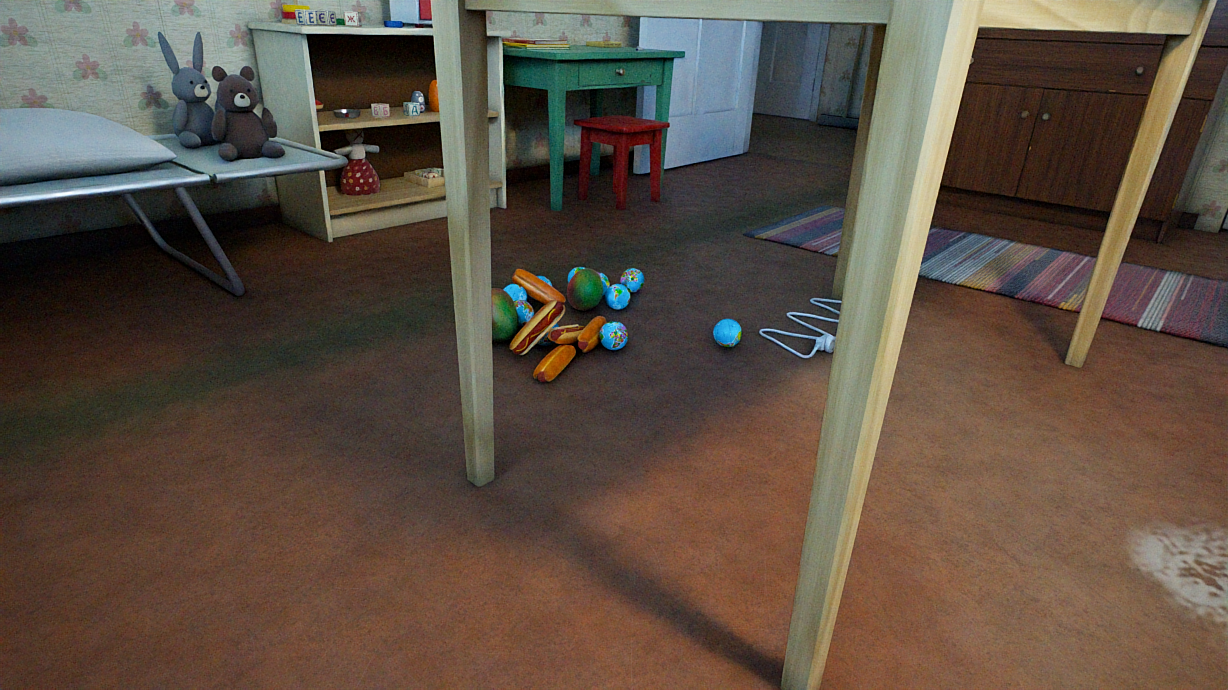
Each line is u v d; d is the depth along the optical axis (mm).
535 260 2130
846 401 626
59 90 1894
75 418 1245
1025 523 1070
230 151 1740
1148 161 1393
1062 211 2729
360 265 2033
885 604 910
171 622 845
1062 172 2648
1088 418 1369
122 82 1986
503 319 1547
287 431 1229
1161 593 947
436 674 791
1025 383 1496
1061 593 940
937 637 864
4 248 1898
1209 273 2237
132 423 1236
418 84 2604
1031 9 632
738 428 1290
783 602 906
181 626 840
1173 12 1118
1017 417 1363
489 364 1037
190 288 1823
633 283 1872
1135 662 842
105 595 880
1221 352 1679
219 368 1432
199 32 1896
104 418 1248
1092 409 1403
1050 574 972
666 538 1010
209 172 1655
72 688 762
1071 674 822
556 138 2563
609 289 1769
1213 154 2645
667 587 923
